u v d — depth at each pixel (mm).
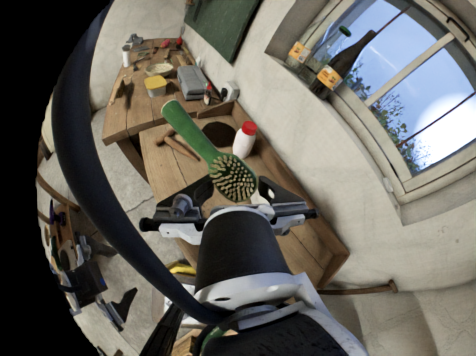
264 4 183
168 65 359
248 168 173
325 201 450
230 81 439
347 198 386
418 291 304
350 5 145
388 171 361
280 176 505
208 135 403
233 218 66
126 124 210
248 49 327
